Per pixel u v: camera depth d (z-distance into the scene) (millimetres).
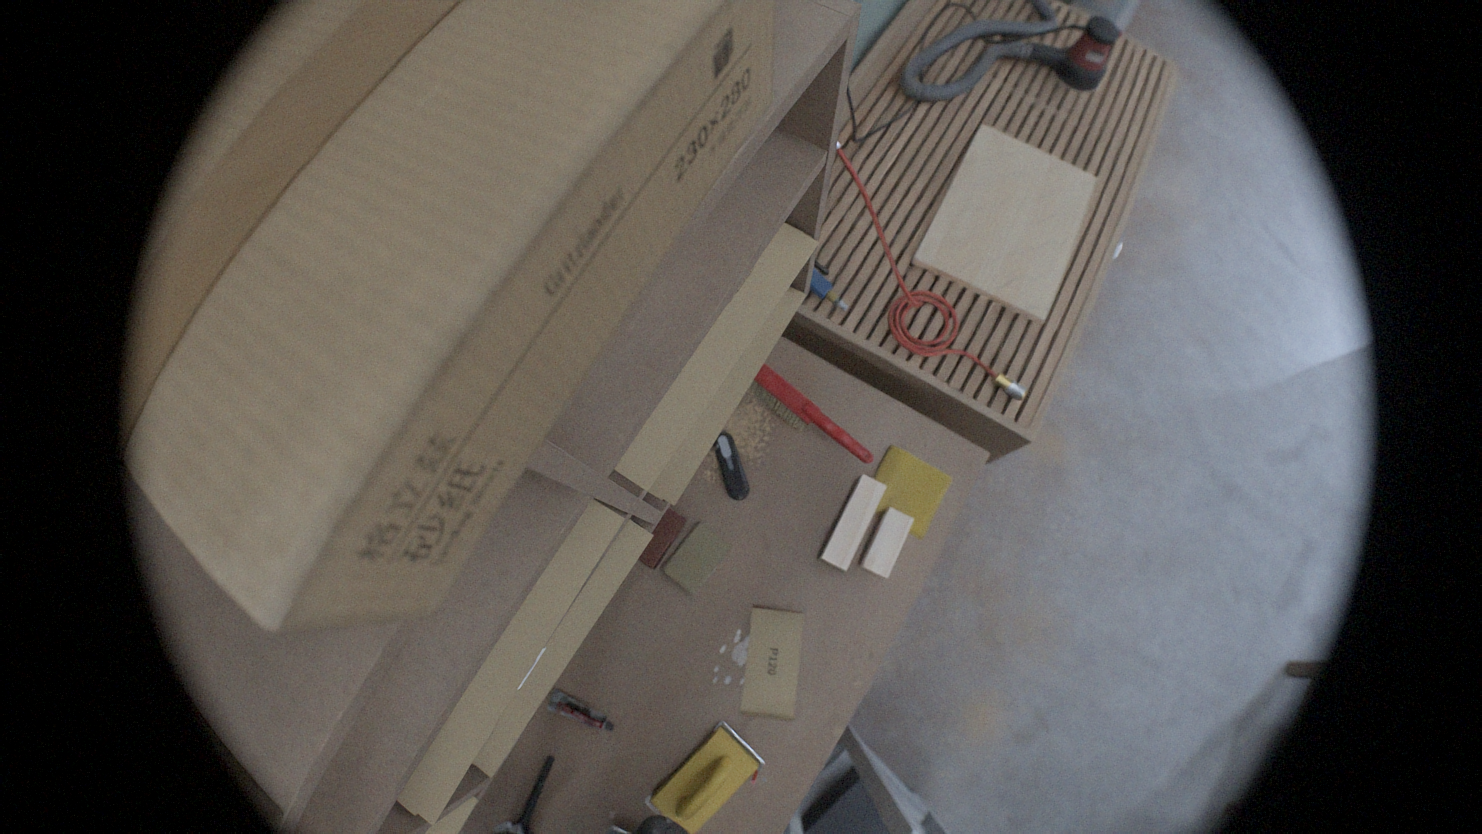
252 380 150
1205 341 1934
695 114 215
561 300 194
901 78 1169
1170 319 1960
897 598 906
